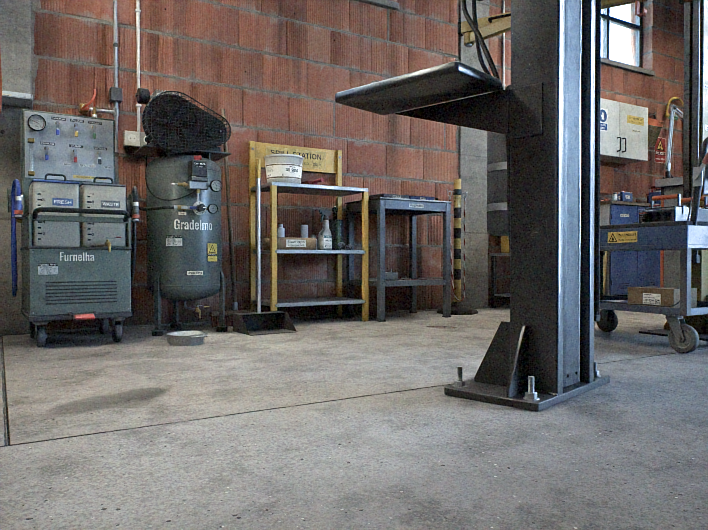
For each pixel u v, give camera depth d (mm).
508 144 1778
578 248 1792
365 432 1382
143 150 3208
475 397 1690
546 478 1090
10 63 3162
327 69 4157
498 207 1930
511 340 1752
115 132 3399
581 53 1861
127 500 993
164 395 1762
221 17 3766
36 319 2652
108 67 3432
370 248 4358
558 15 1646
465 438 1334
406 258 4532
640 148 5598
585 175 1823
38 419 1498
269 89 3941
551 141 1661
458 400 1695
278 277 3989
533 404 1570
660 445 1282
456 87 1722
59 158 3015
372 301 4373
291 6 4011
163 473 1118
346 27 4231
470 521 911
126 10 3475
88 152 3087
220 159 3774
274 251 3539
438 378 2009
